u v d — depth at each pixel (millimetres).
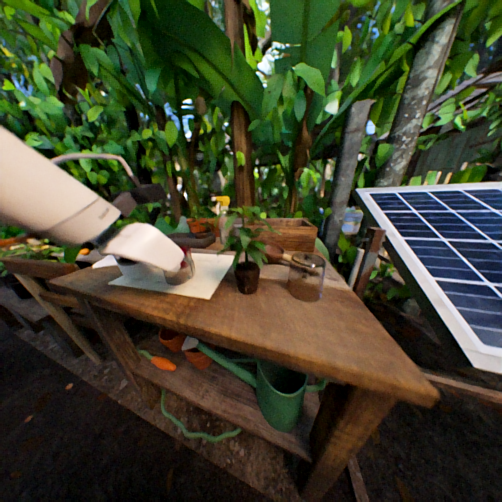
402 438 470
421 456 435
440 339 237
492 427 484
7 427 517
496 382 603
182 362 488
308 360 143
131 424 521
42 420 534
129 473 422
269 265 362
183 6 483
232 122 793
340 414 193
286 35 493
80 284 295
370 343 154
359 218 1272
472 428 484
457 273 280
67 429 511
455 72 547
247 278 225
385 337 160
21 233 1541
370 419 174
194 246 528
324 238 865
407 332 852
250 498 381
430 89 542
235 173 891
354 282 446
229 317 198
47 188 117
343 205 758
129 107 954
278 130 758
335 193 756
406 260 316
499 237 311
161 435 494
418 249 330
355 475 396
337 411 200
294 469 420
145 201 188
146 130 726
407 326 894
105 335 386
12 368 717
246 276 224
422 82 546
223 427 507
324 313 199
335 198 760
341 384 181
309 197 840
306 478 325
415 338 815
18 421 532
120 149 959
